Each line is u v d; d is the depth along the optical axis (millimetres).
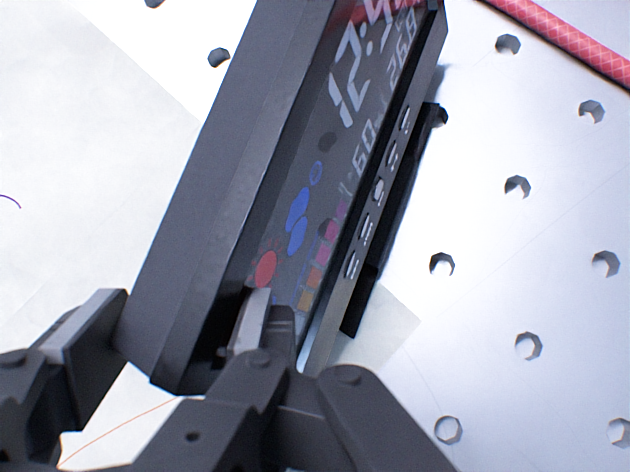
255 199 136
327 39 146
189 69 284
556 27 258
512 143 261
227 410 87
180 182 148
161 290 139
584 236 250
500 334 245
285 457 108
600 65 255
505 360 243
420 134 262
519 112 263
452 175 261
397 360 247
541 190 255
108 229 271
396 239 258
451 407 242
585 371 239
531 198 255
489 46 271
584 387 238
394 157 231
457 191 259
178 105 280
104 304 140
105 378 139
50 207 276
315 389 110
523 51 269
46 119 286
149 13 292
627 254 247
